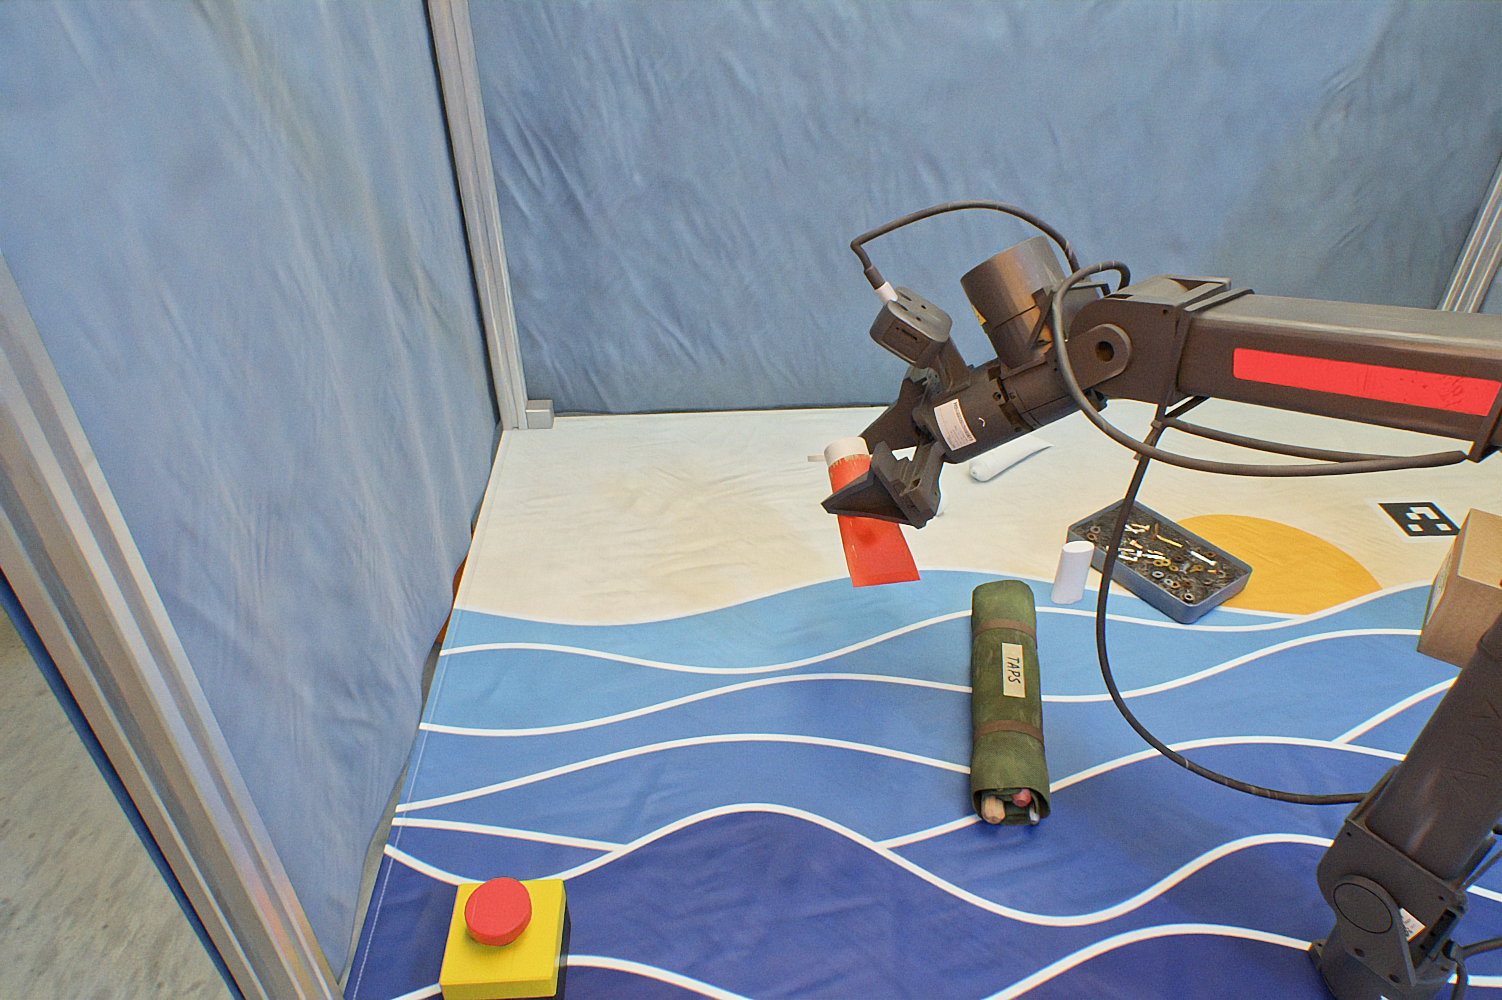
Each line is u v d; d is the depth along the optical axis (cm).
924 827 74.7
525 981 59.9
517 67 101.7
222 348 53.0
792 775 78.7
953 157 108.4
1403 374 46.9
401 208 83.6
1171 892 70.1
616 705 84.9
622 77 102.5
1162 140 109.2
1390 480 111.9
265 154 58.0
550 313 117.6
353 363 73.1
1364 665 88.2
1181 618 92.3
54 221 39.1
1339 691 85.7
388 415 79.8
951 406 68.0
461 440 103.3
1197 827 74.5
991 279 64.1
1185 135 108.8
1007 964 65.9
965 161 108.7
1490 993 64.1
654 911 69.2
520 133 105.5
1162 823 74.8
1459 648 87.2
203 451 50.4
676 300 116.9
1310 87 106.5
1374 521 105.7
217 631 50.7
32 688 189.0
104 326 42.1
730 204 110.5
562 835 74.3
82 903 152.0
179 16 48.9
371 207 77.4
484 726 83.1
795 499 109.7
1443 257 119.1
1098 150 108.8
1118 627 92.5
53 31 39.6
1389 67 105.3
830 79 103.7
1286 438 119.3
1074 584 93.8
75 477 34.7
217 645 50.7
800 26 100.8
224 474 52.9
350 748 69.9
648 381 122.9
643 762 79.9
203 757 43.2
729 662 89.1
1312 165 111.2
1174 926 68.0
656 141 106.3
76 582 35.0
